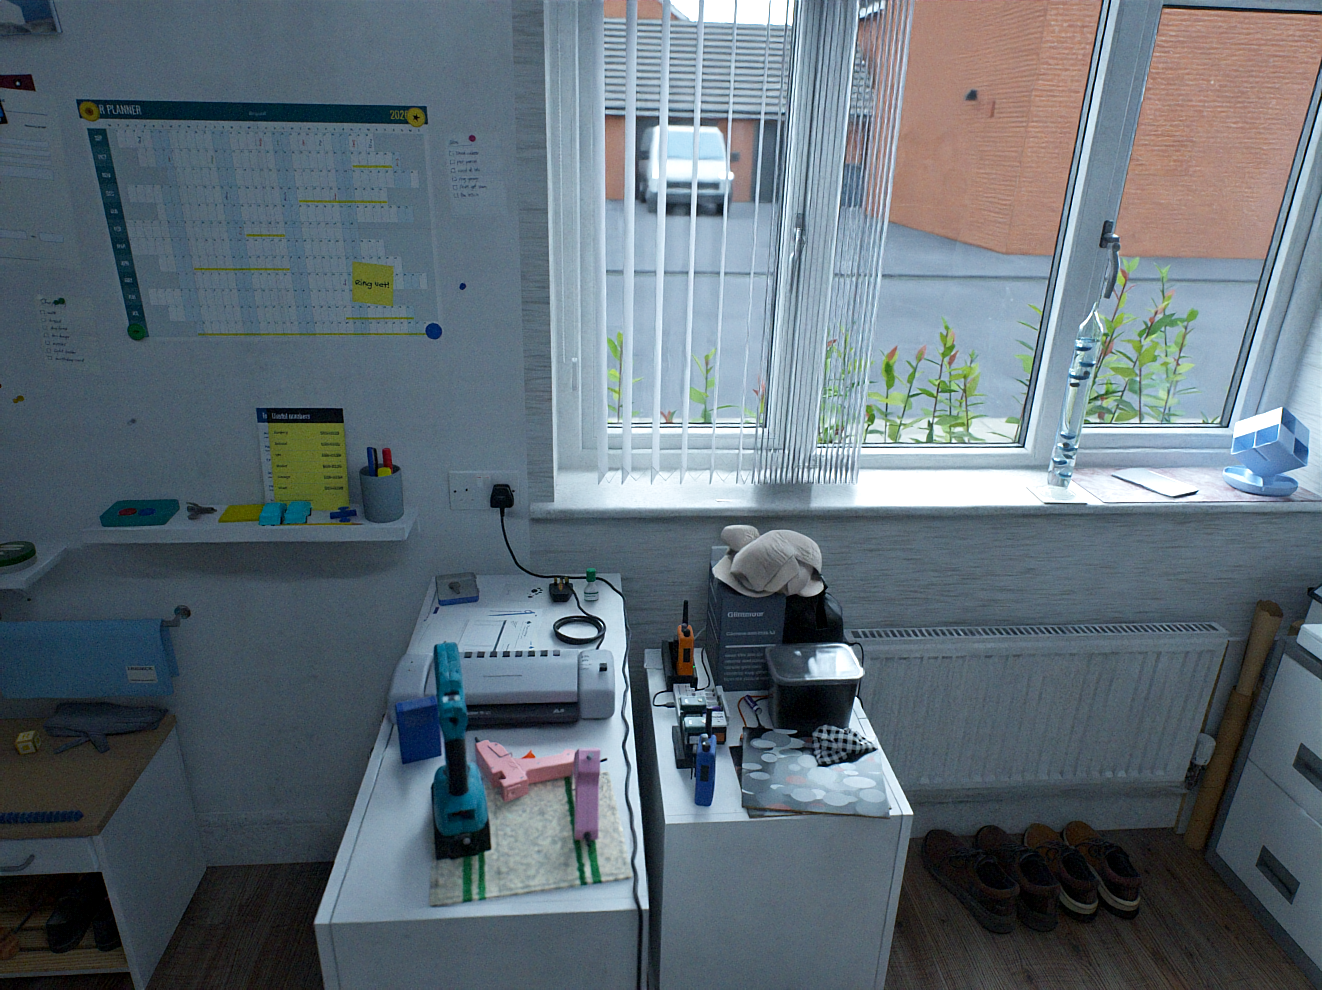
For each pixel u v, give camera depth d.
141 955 1.831
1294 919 1.977
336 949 1.067
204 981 1.865
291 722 2.034
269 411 1.752
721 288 1.826
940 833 2.229
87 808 1.700
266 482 1.787
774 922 1.515
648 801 1.947
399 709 1.284
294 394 1.745
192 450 1.772
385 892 1.095
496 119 1.586
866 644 1.988
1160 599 2.100
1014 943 2.008
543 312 1.724
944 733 2.106
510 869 1.129
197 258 1.634
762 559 1.628
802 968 1.563
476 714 1.378
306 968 1.900
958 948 1.992
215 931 1.981
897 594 2.035
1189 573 2.079
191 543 1.847
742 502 1.906
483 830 1.140
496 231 1.659
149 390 1.719
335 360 1.726
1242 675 2.112
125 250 1.619
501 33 1.534
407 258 1.664
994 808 2.288
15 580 1.688
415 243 1.655
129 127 1.543
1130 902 2.065
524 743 1.369
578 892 1.103
